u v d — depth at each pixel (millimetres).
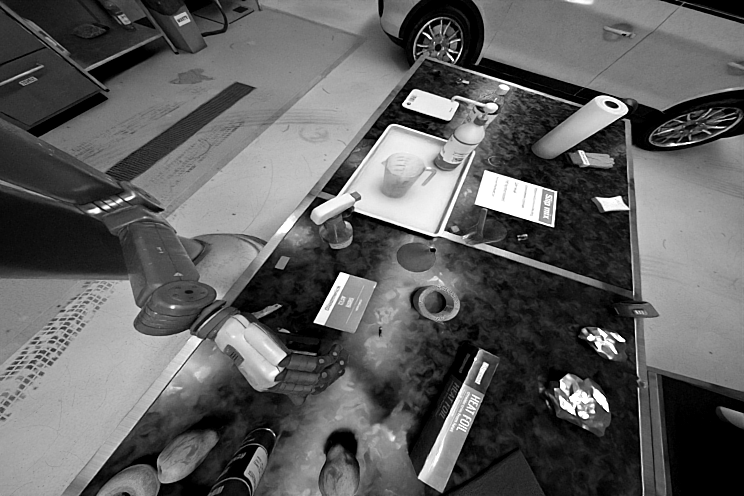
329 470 362
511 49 1812
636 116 2004
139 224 420
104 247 621
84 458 897
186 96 1777
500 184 739
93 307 1113
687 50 1499
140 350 1065
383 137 728
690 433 935
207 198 1434
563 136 717
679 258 1718
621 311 575
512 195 726
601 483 440
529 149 833
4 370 976
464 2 1612
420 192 680
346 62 2235
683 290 1599
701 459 901
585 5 1446
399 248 596
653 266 1654
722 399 1011
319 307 510
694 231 1859
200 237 1057
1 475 852
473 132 564
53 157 332
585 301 601
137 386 1009
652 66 1636
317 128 1810
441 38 1904
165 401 410
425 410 454
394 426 437
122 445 379
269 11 2450
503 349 523
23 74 1243
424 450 399
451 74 976
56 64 1348
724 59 1485
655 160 2200
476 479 415
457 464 425
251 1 2489
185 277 343
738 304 1608
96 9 1726
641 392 521
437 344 509
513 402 480
